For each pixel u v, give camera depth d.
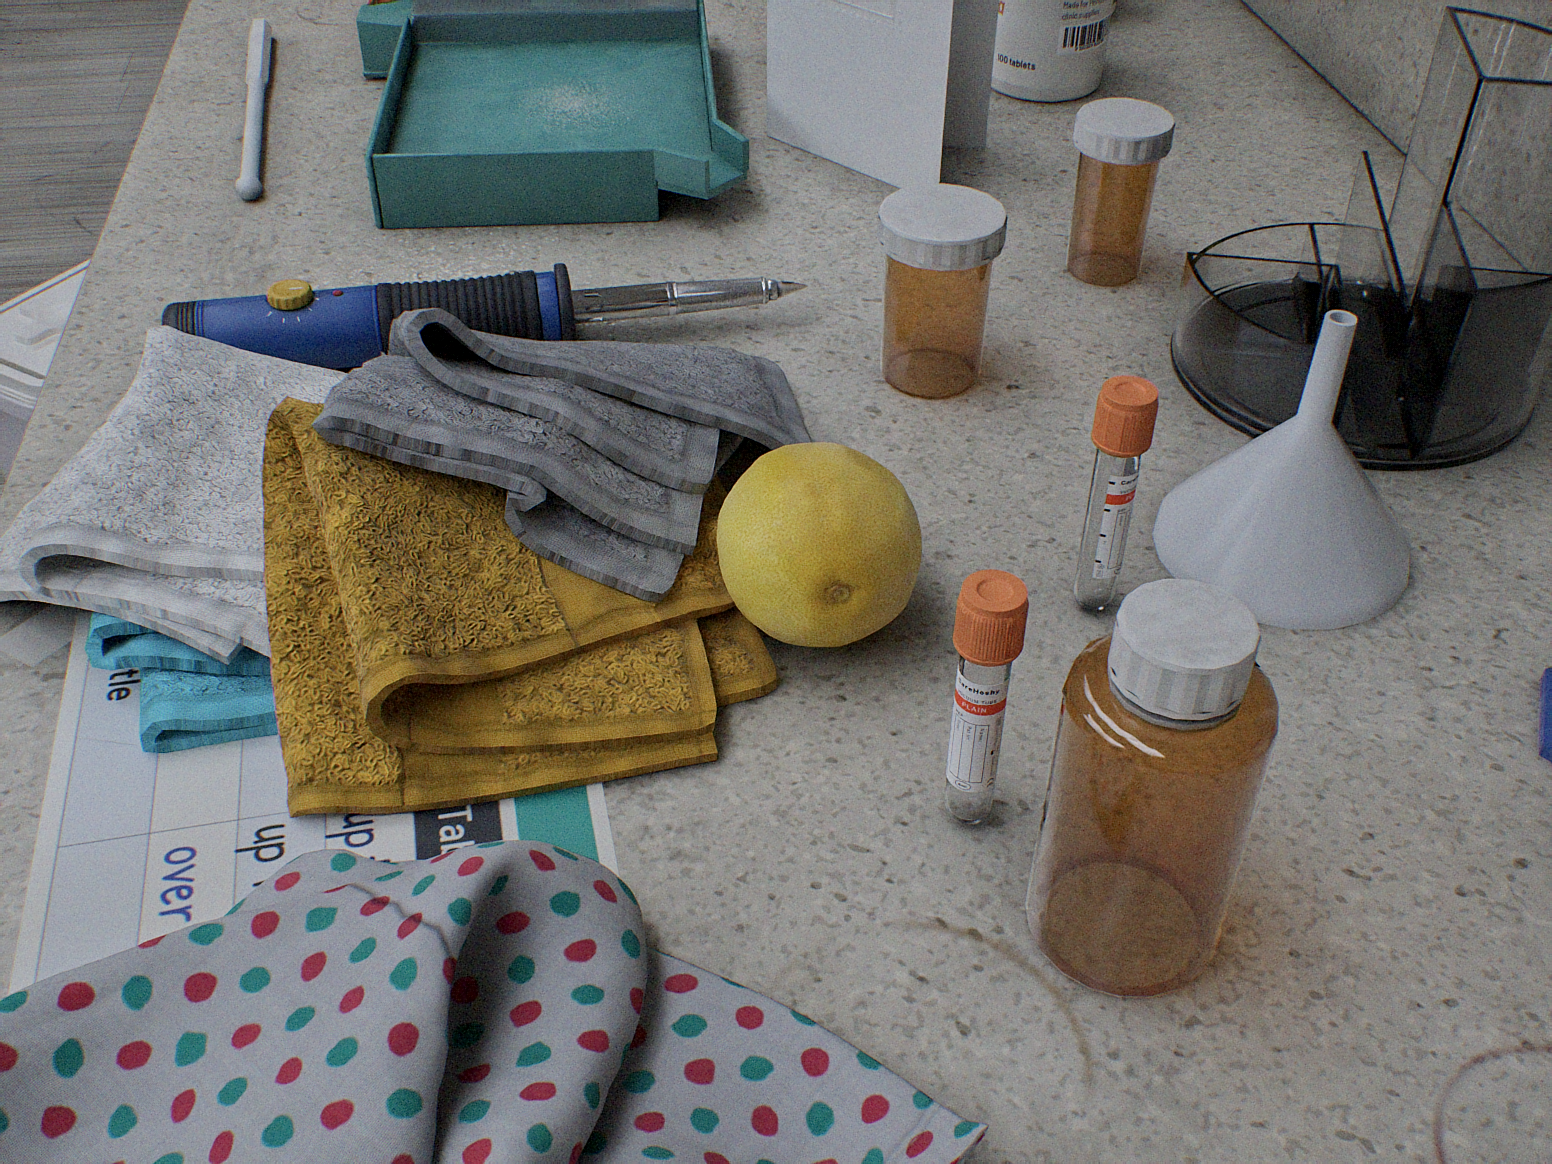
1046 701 0.460
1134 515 0.530
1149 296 0.644
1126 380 0.446
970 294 0.557
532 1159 0.314
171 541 0.455
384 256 0.664
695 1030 0.368
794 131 0.747
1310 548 0.482
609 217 0.687
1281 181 0.728
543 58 0.781
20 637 0.475
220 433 0.493
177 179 0.718
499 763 0.429
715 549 0.485
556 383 0.492
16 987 0.379
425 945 0.334
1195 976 0.382
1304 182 0.727
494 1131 0.320
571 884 0.364
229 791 0.429
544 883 0.362
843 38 0.699
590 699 0.439
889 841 0.418
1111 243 0.637
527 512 0.463
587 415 0.485
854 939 0.393
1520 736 0.451
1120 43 0.858
